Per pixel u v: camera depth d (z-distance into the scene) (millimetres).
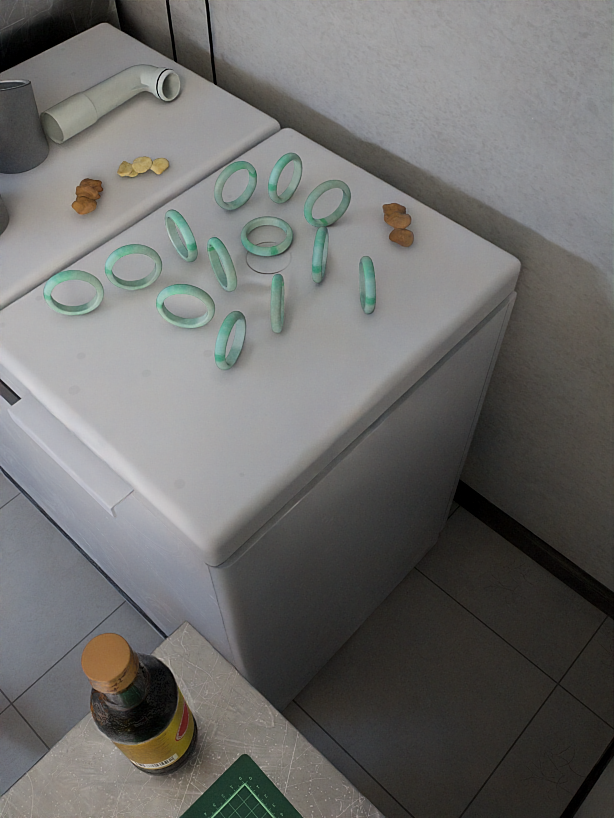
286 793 676
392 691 1602
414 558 1668
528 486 1609
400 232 1054
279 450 879
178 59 1544
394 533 1393
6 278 1036
